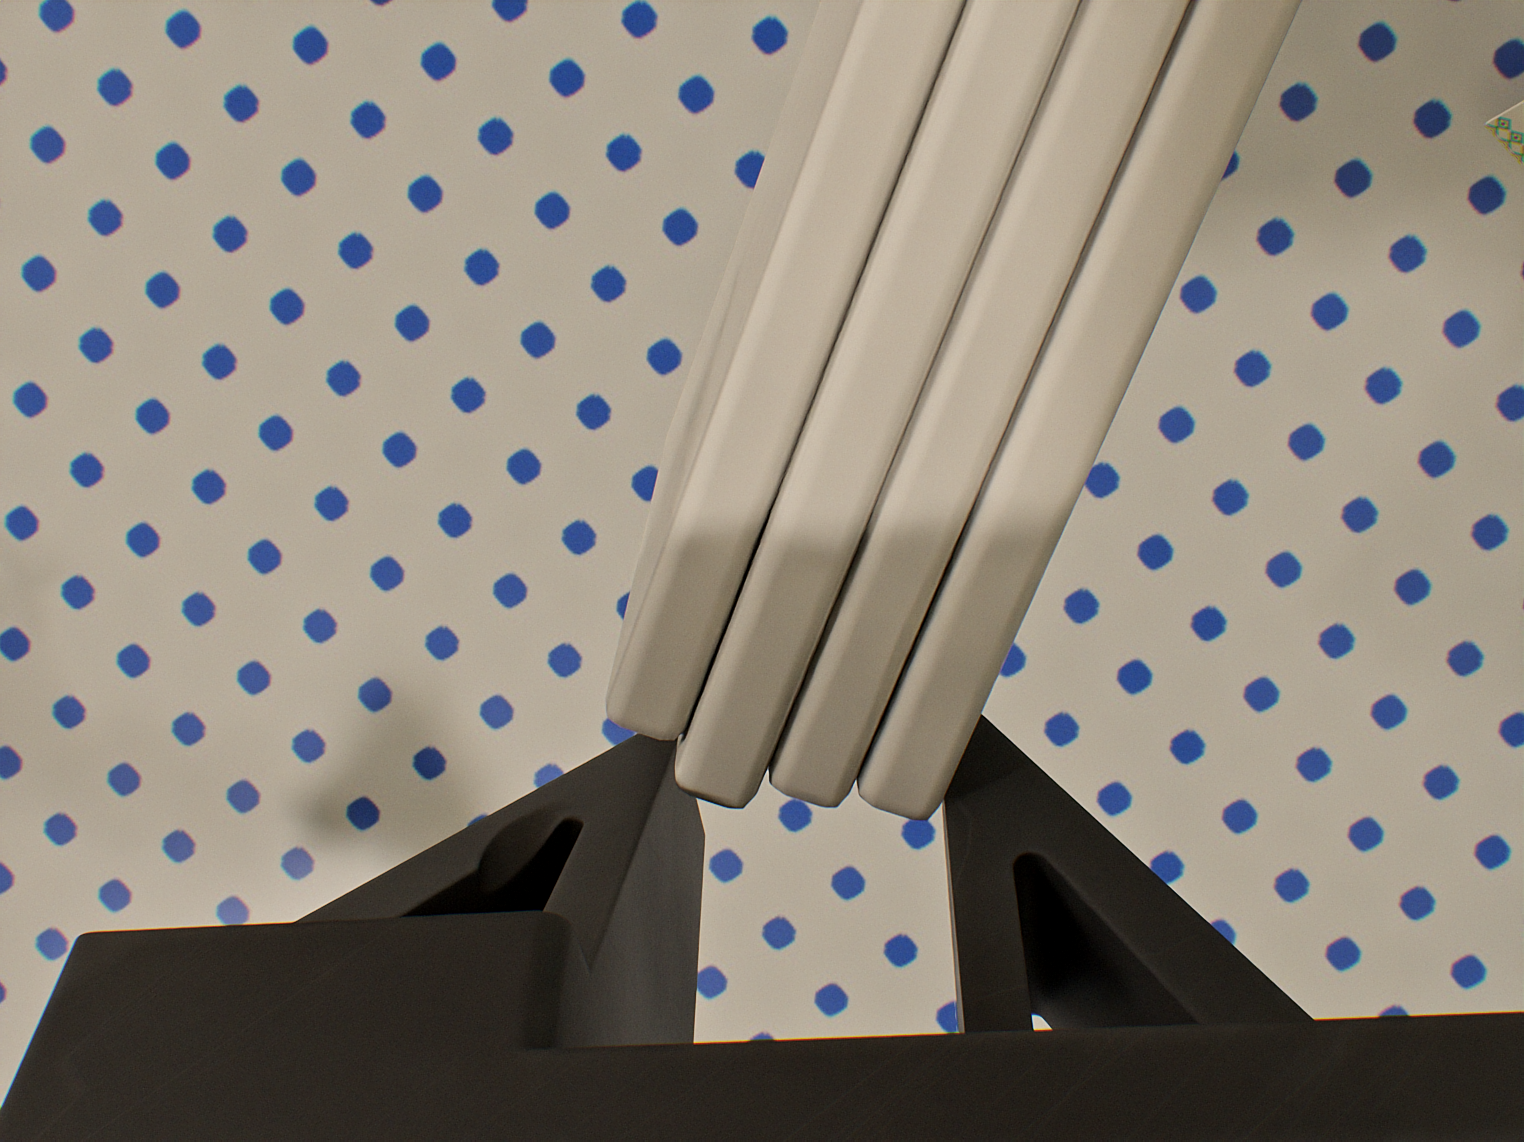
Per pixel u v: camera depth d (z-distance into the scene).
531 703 0.326
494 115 0.311
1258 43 0.101
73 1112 0.078
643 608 0.116
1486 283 0.306
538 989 0.081
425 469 0.321
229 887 0.335
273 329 0.319
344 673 0.328
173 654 0.329
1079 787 0.323
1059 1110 0.072
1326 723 0.319
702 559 0.114
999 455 0.111
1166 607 0.317
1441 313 0.307
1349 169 0.305
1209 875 0.324
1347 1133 0.069
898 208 0.105
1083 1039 0.075
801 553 0.112
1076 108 0.102
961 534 0.114
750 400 0.110
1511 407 0.309
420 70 0.311
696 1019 0.333
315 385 0.320
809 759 0.118
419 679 0.327
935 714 0.116
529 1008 0.080
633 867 0.105
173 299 0.319
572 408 0.318
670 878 0.120
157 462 0.324
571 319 0.316
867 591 0.113
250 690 0.329
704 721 0.117
